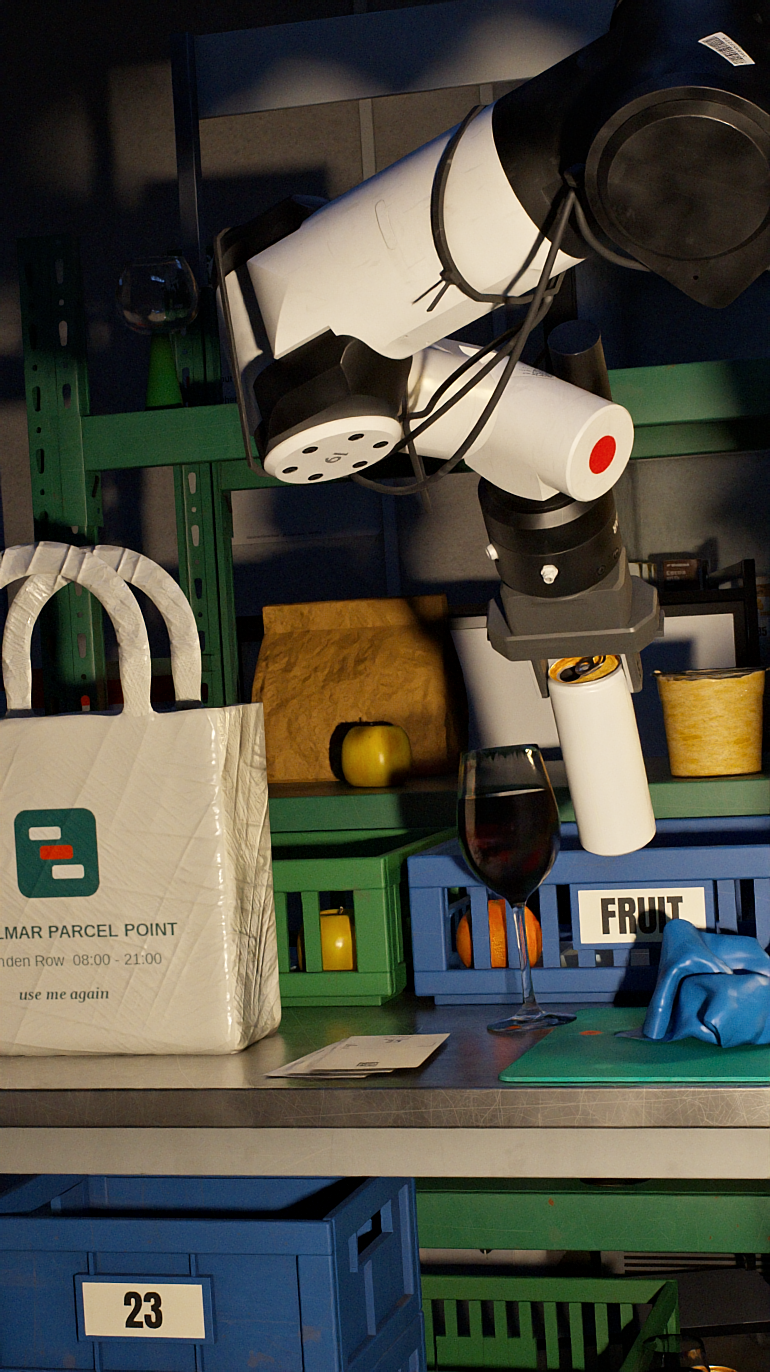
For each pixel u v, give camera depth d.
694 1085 1.565
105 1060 1.794
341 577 4.501
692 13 1.060
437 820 2.272
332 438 1.222
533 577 1.532
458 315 1.171
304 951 2.016
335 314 1.170
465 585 4.434
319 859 1.982
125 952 1.808
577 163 1.082
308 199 1.203
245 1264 1.876
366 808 2.291
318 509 4.507
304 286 1.173
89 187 4.615
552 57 2.663
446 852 2.046
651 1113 1.571
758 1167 1.577
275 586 4.537
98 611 2.383
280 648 2.606
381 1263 2.016
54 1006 1.826
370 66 2.721
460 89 4.406
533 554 1.515
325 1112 1.633
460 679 2.601
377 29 2.717
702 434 2.608
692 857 1.894
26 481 4.672
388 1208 2.031
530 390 1.454
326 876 1.979
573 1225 2.248
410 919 2.078
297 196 1.203
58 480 2.370
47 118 4.635
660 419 2.200
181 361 2.804
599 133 1.029
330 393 1.188
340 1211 1.883
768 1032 1.662
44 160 4.640
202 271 2.764
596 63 1.086
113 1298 1.897
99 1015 1.816
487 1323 3.303
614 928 1.913
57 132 4.630
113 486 4.622
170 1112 1.665
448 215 1.126
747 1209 2.202
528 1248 2.261
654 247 1.059
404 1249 2.081
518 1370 2.686
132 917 1.806
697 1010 1.686
